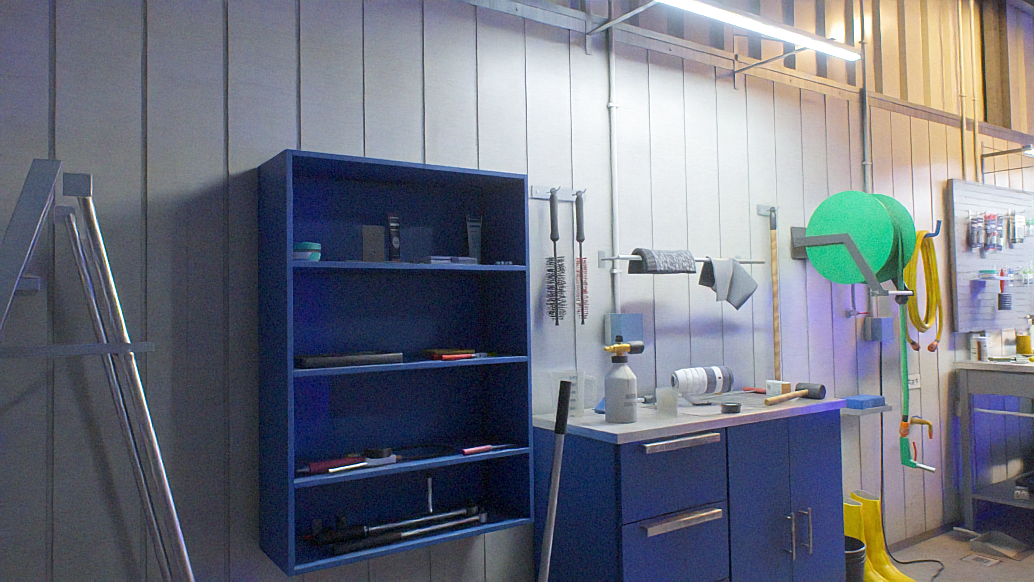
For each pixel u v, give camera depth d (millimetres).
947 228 4015
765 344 3093
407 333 2152
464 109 2303
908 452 2956
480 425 2280
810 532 2455
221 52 1895
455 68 2290
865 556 2903
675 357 2787
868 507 3229
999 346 4309
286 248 1720
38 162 1232
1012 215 4310
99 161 1729
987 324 4132
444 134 2258
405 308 2151
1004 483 4093
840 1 3658
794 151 3261
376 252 1876
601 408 2403
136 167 1773
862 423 3476
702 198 2908
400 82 2181
